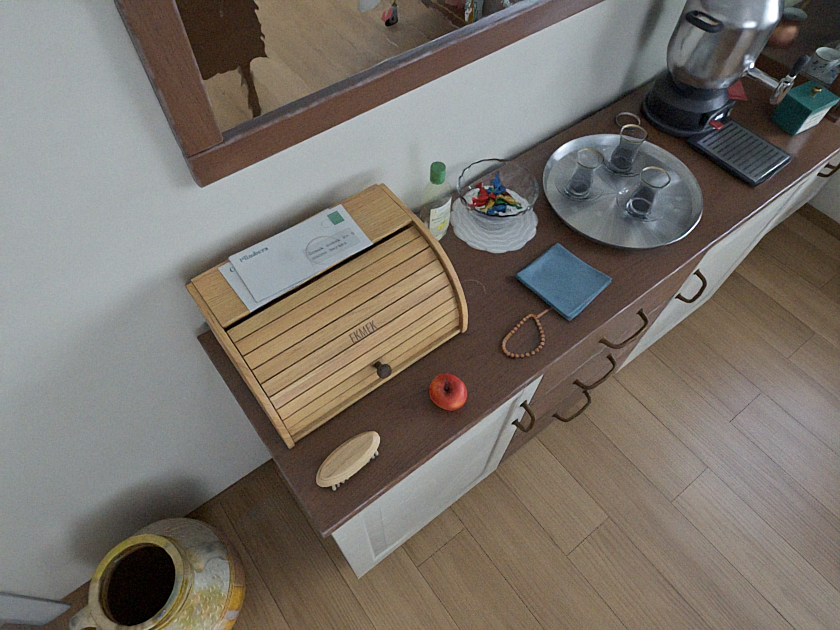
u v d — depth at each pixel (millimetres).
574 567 1634
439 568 1628
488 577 1617
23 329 823
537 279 1117
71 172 701
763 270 2233
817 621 1569
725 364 2002
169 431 1264
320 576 1612
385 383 1001
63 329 869
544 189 1232
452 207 1231
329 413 949
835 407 1918
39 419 977
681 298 1460
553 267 1138
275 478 1762
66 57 608
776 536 1689
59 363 914
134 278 885
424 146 1109
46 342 867
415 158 1118
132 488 1340
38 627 1537
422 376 1009
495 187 1166
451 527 1690
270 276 893
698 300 1848
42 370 902
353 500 890
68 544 1339
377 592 1592
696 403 1919
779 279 2210
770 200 1258
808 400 1931
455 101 1070
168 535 1295
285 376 860
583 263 1149
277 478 1763
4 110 607
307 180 971
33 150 655
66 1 573
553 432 1856
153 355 1045
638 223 1209
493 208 1166
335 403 939
